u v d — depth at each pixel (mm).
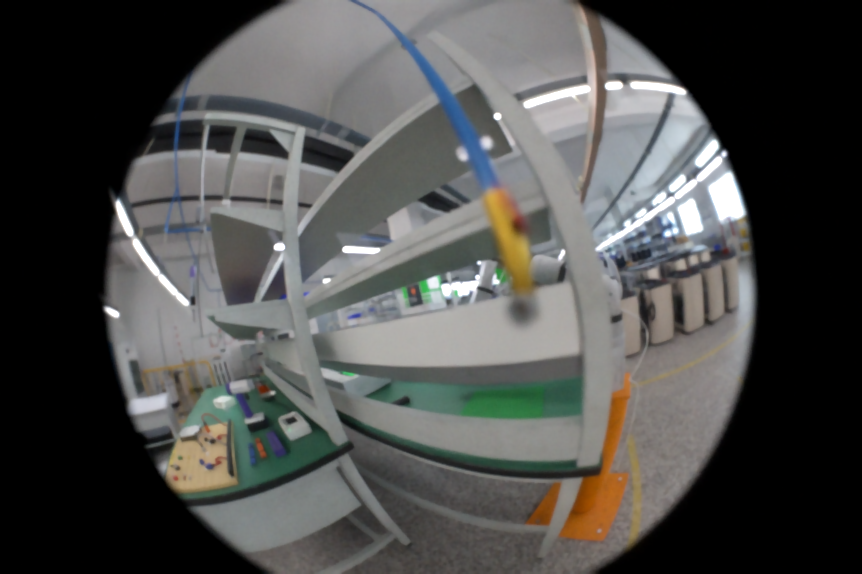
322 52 907
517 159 4510
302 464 312
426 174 513
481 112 299
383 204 626
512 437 246
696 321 751
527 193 216
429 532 471
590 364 182
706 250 1120
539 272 566
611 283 367
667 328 1089
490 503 609
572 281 201
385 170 452
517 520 434
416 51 173
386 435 438
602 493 328
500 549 281
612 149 3439
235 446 297
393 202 631
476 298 711
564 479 194
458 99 260
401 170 469
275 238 582
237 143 360
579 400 349
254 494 154
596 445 163
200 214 471
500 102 202
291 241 461
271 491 209
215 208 291
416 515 604
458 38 1095
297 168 488
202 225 586
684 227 3773
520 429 239
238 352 4009
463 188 5869
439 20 752
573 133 2594
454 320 292
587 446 171
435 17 694
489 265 703
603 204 7693
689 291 846
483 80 205
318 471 348
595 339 179
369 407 455
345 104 2032
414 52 173
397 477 956
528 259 149
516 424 252
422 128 332
